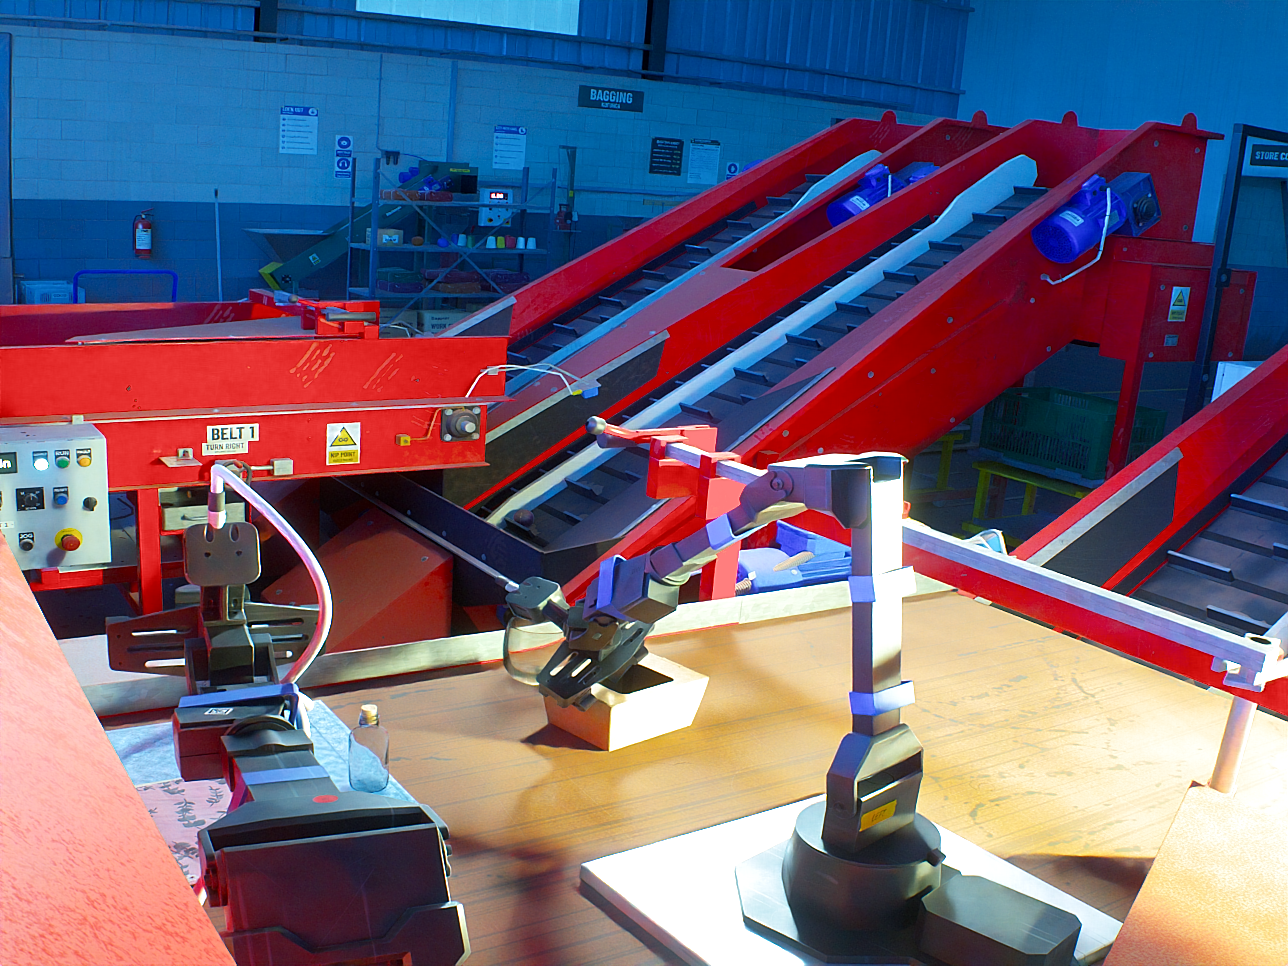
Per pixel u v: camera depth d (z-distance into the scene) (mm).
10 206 3746
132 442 3072
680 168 14186
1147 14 13705
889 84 15537
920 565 1469
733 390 4224
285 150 11841
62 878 331
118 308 3896
